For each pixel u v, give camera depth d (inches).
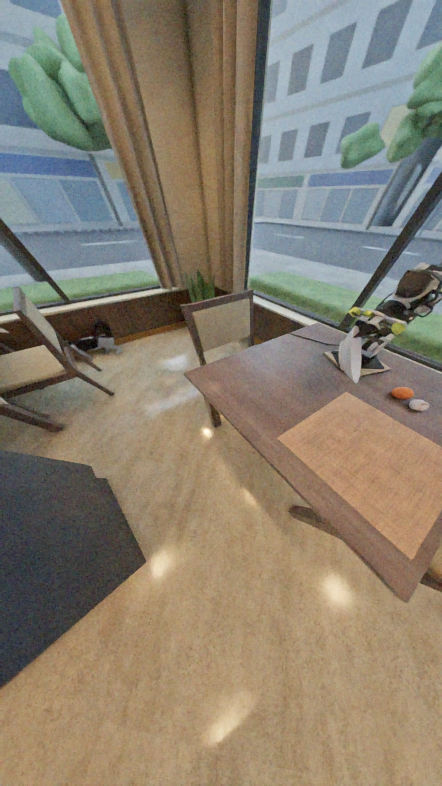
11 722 22.28
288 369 30.58
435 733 22.14
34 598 16.36
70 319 63.36
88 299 64.89
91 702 23.23
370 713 22.95
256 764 20.79
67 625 16.87
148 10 33.72
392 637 26.99
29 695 23.50
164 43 36.76
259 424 23.00
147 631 27.09
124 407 56.00
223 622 27.75
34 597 16.41
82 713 22.72
